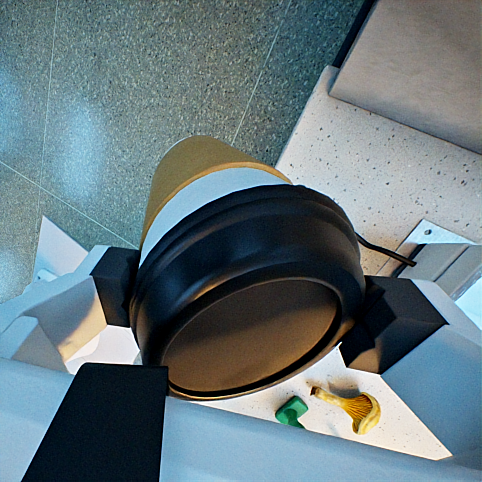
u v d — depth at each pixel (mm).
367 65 219
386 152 274
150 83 984
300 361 66
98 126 1131
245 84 857
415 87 215
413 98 226
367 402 330
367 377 351
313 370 380
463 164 253
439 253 245
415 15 167
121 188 1177
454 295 218
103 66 1040
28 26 1126
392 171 276
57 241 475
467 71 182
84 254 457
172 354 55
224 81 880
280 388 412
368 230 301
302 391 397
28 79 1210
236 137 916
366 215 297
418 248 279
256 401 439
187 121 969
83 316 60
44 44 1120
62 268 492
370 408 323
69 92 1140
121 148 1117
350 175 292
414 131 260
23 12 1116
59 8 1044
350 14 707
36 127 1275
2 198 1543
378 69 217
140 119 1042
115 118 1086
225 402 467
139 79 996
